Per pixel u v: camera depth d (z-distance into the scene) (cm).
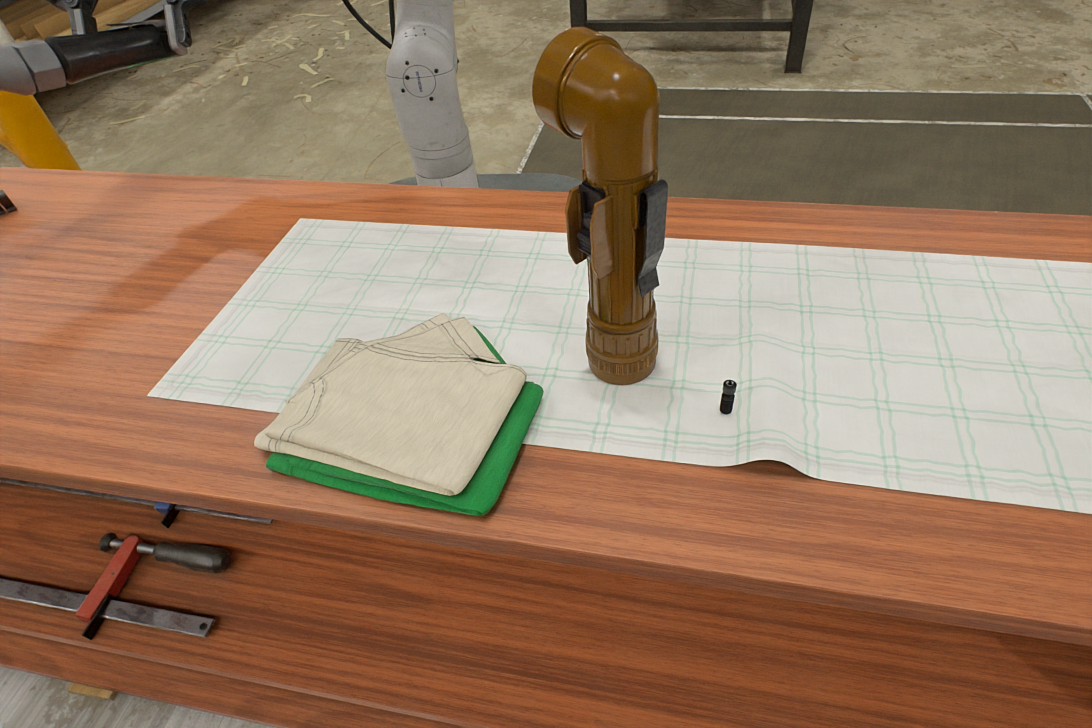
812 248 52.5
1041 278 48.0
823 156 174.3
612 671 68.4
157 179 69.0
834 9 259.3
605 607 73.3
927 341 44.4
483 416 39.8
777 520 35.9
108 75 265.9
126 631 75.4
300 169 197.8
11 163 215.2
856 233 53.6
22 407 46.4
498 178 125.8
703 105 200.5
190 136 219.8
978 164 166.1
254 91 243.1
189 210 64.0
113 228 62.7
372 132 212.0
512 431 40.1
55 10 242.5
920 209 55.3
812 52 231.4
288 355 48.1
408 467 37.7
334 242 58.1
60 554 83.3
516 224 58.2
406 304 51.3
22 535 85.7
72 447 43.4
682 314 48.1
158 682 89.9
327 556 80.3
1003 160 166.6
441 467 37.4
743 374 43.0
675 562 34.6
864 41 235.0
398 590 76.5
